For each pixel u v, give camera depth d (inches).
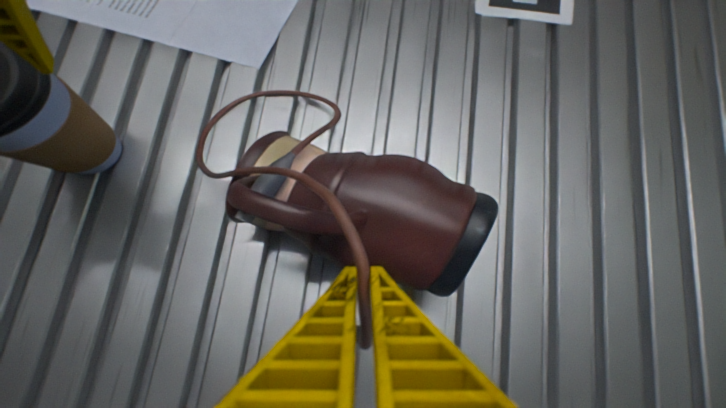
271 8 12.90
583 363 10.22
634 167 12.09
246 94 12.07
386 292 4.78
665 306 10.65
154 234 10.88
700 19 13.60
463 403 2.86
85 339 10.13
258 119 12.37
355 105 12.05
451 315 10.93
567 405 9.95
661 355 10.32
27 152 8.56
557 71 12.55
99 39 12.48
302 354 3.69
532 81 12.39
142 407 10.17
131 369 9.97
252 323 10.60
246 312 10.39
